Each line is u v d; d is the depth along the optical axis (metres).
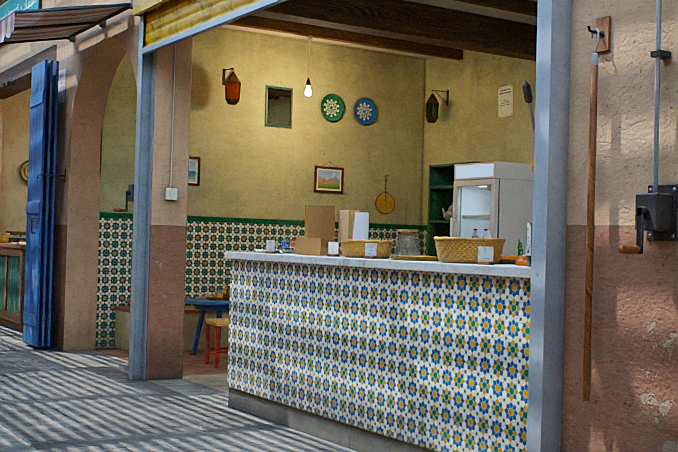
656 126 3.205
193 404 6.001
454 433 4.151
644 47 3.315
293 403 5.282
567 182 3.595
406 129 10.656
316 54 10.055
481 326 4.028
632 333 3.321
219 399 6.214
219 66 9.482
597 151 3.478
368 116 10.380
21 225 11.940
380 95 10.474
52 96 8.616
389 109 10.536
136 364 6.978
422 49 9.968
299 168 9.954
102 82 8.505
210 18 6.057
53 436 4.923
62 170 8.723
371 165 10.416
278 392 5.423
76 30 8.188
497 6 7.944
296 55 9.931
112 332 8.918
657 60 3.209
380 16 8.105
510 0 8.005
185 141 7.090
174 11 6.533
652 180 3.270
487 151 9.885
